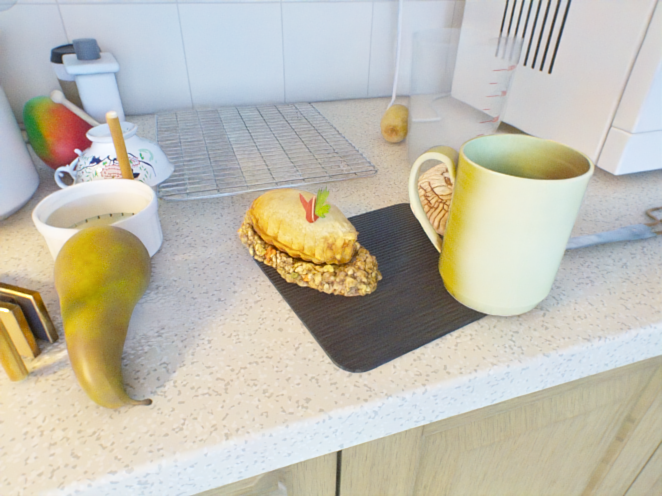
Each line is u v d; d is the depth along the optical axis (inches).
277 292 13.61
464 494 18.11
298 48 28.57
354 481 14.65
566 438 18.35
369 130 26.17
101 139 17.13
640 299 13.64
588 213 18.14
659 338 13.05
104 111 21.21
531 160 12.98
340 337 11.90
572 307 13.27
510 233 11.07
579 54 20.67
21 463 9.01
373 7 28.70
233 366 11.16
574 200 10.75
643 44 17.85
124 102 27.06
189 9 25.59
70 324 10.37
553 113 22.63
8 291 10.98
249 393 10.49
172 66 26.85
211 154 22.69
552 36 21.95
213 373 10.97
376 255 15.15
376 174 19.70
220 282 13.97
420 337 11.95
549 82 22.56
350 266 13.33
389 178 20.64
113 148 17.44
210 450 9.35
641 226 16.77
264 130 23.81
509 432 16.56
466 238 11.90
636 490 25.04
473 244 11.78
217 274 14.31
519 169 13.26
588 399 17.37
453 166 12.21
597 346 12.16
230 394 10.46
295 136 25.11
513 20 24.22
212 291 13.60
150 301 13.13
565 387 15.86
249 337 12.01
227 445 9.45
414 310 12.85
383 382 10.83
